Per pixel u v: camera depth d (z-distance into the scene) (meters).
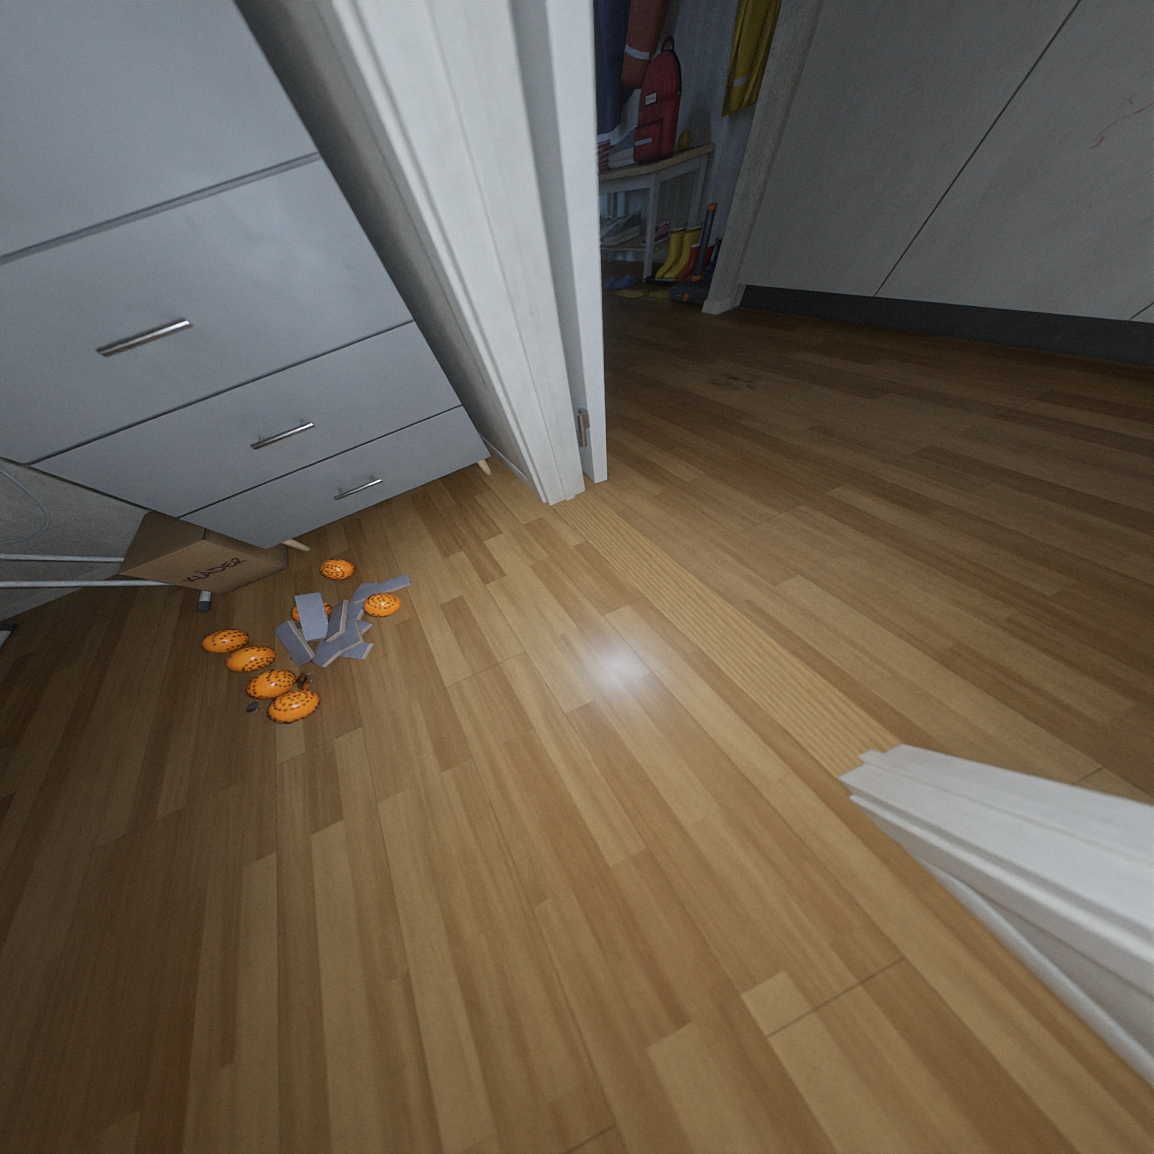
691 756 0.445
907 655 0.464
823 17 0.702
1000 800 0.261
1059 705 0.399
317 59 0.294
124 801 0.576
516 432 0.580
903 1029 0.292
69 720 0.716
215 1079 0.359
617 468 0.845
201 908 0.457
